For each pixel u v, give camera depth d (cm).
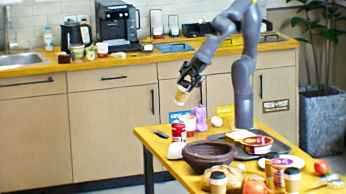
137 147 667.9
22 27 683.4
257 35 460.9
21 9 680.3
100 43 655.5
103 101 653.2
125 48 665.1
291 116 697.1
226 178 393.6
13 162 644.6
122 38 681.6
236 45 676.2
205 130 474.4
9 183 647.1
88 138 656.0
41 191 662.3
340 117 721.4
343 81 750.5
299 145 734.5
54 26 689.9
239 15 440.7
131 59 649.6
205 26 709.8
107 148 661.7
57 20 689.5
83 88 647.0
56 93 642.4
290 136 700.5
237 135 455.5
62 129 649.3
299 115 724.6
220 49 667.8
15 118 638.1
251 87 468.0
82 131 653.7
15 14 679.8
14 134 640.4
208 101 675.5
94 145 658.4
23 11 681.0
